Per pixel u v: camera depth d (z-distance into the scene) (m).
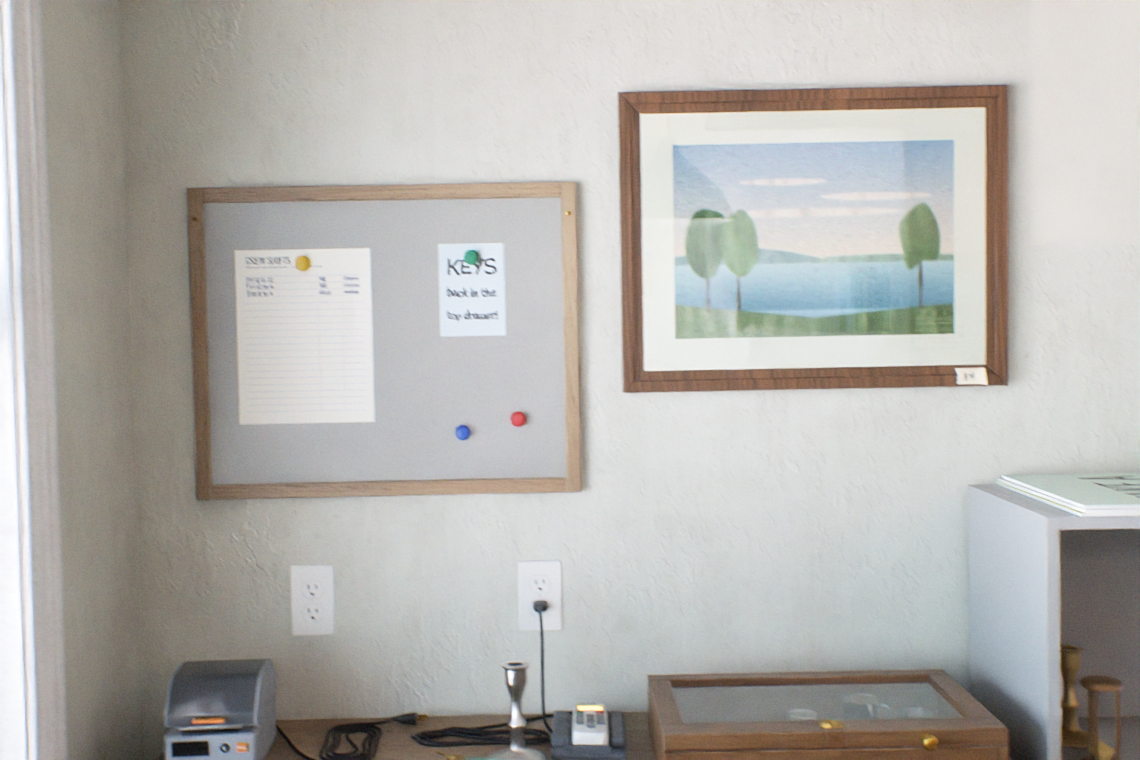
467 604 2.295
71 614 1.967
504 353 2.267
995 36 2.264
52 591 1.842
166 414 2.274
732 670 2.305
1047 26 2.265
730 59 2.260
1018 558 2.038
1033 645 1.983
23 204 1.789
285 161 2.259
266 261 2.254
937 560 2.301
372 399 2.266
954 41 2.264
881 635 2.306
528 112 2.260
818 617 2.303
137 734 2.265
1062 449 2.296
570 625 2.298
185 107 2.253
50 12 1.933
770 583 2.299
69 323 1.980
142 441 2.276
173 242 2.262
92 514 2.062
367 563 2.289
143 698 2.295
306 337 2.260
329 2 2.248
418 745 2.131
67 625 1.950
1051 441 2.295
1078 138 2.273
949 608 2.305
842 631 2.304
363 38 2.251
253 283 2.256
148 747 2.298
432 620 2.295
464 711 2.302
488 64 2.256
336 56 2.252
